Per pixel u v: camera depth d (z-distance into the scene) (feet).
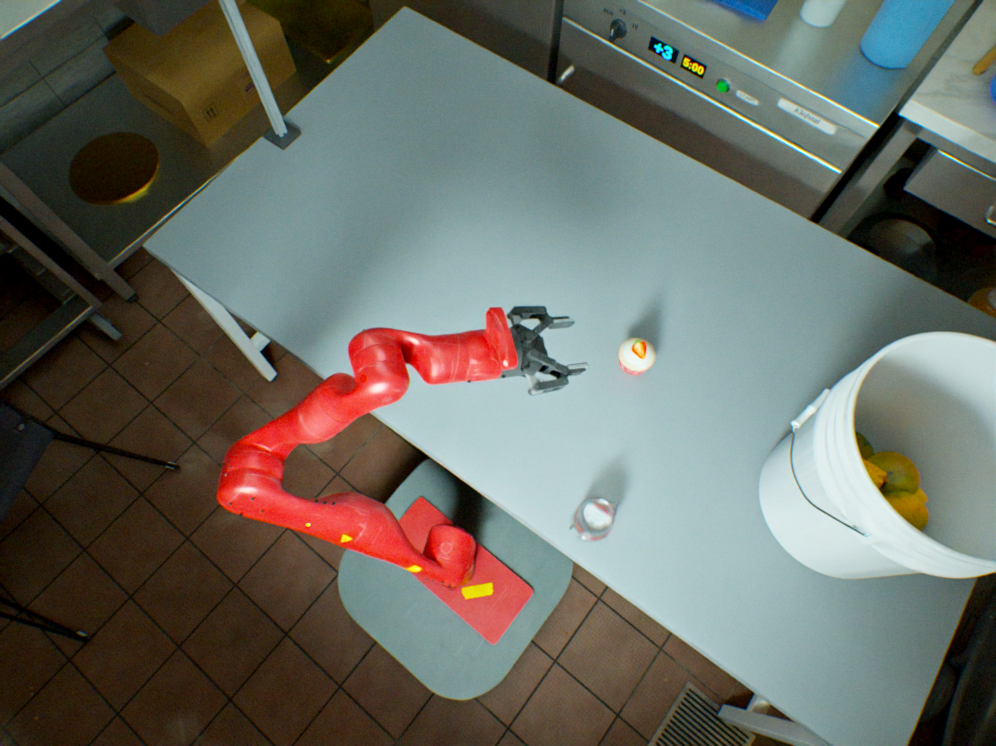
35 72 6.940
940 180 4.691
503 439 3.944
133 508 6.229
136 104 7.320
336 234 4.517
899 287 4.346
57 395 6.675
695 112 5.116
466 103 4.975
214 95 6.763
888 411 3.565
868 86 4.364
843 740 3.327
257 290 4.346
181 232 4.525
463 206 4.607
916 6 4.032
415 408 4.022
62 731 5.509
